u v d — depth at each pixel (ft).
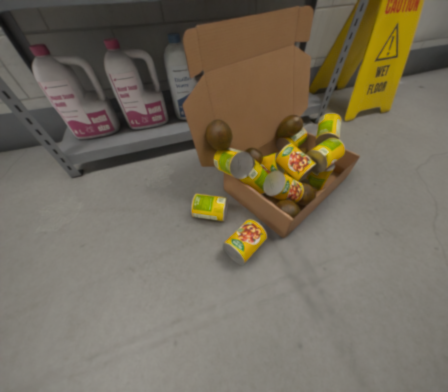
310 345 1.373
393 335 1.404
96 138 2.587
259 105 2.103
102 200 2.302
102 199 2.312
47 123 2.902
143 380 1.279
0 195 2.396
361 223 2.010
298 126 2.237
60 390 1.264
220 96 1.757
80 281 1.698
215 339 1.406
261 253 1.824
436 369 1.285
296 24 1.986
